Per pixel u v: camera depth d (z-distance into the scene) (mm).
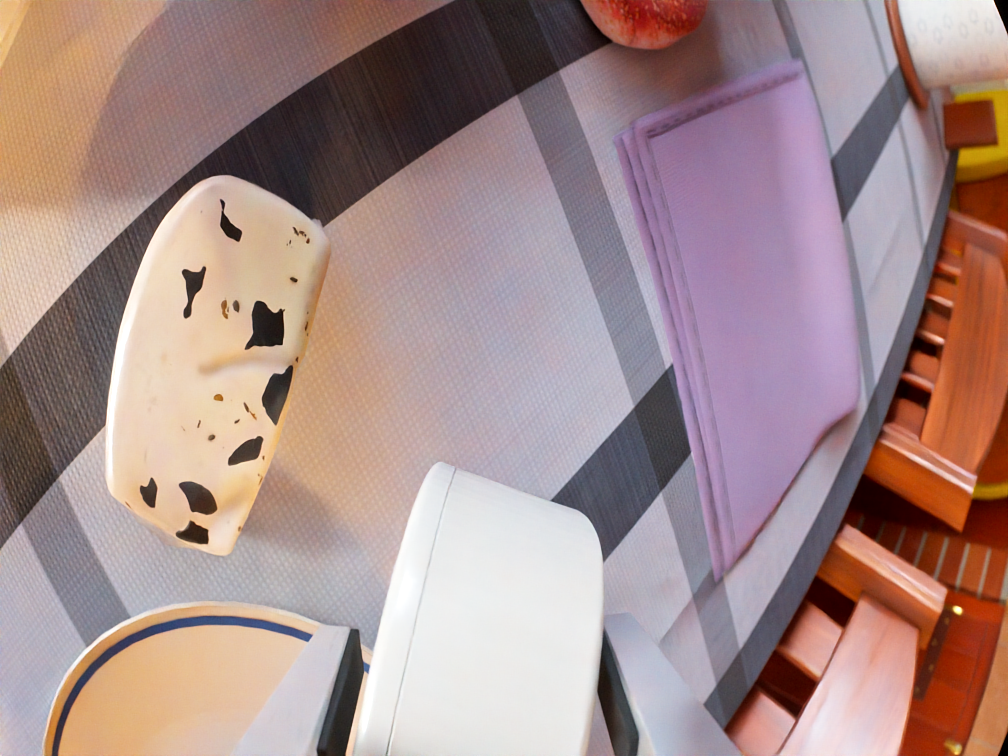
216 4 153
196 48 151
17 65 116
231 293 144
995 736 494
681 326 249
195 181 156
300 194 173
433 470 120
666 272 243
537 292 216
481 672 84
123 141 142
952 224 539
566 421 225
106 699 136
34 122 124
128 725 142
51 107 127
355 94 179
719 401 264
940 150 513
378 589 193
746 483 280
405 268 192
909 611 303
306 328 155
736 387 270
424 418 198
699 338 254
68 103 130
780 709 327
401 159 188
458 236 200
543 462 221
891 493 1183
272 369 151
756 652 306
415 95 189
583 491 231
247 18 159
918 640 289
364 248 185
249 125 163
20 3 108
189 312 138
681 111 244
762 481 288
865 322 358
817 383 309
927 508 367
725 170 260
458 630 87
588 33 221
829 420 319
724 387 265
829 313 303
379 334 189
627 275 236
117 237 145
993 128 435
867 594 343
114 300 146
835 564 372
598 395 232
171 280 135
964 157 663
